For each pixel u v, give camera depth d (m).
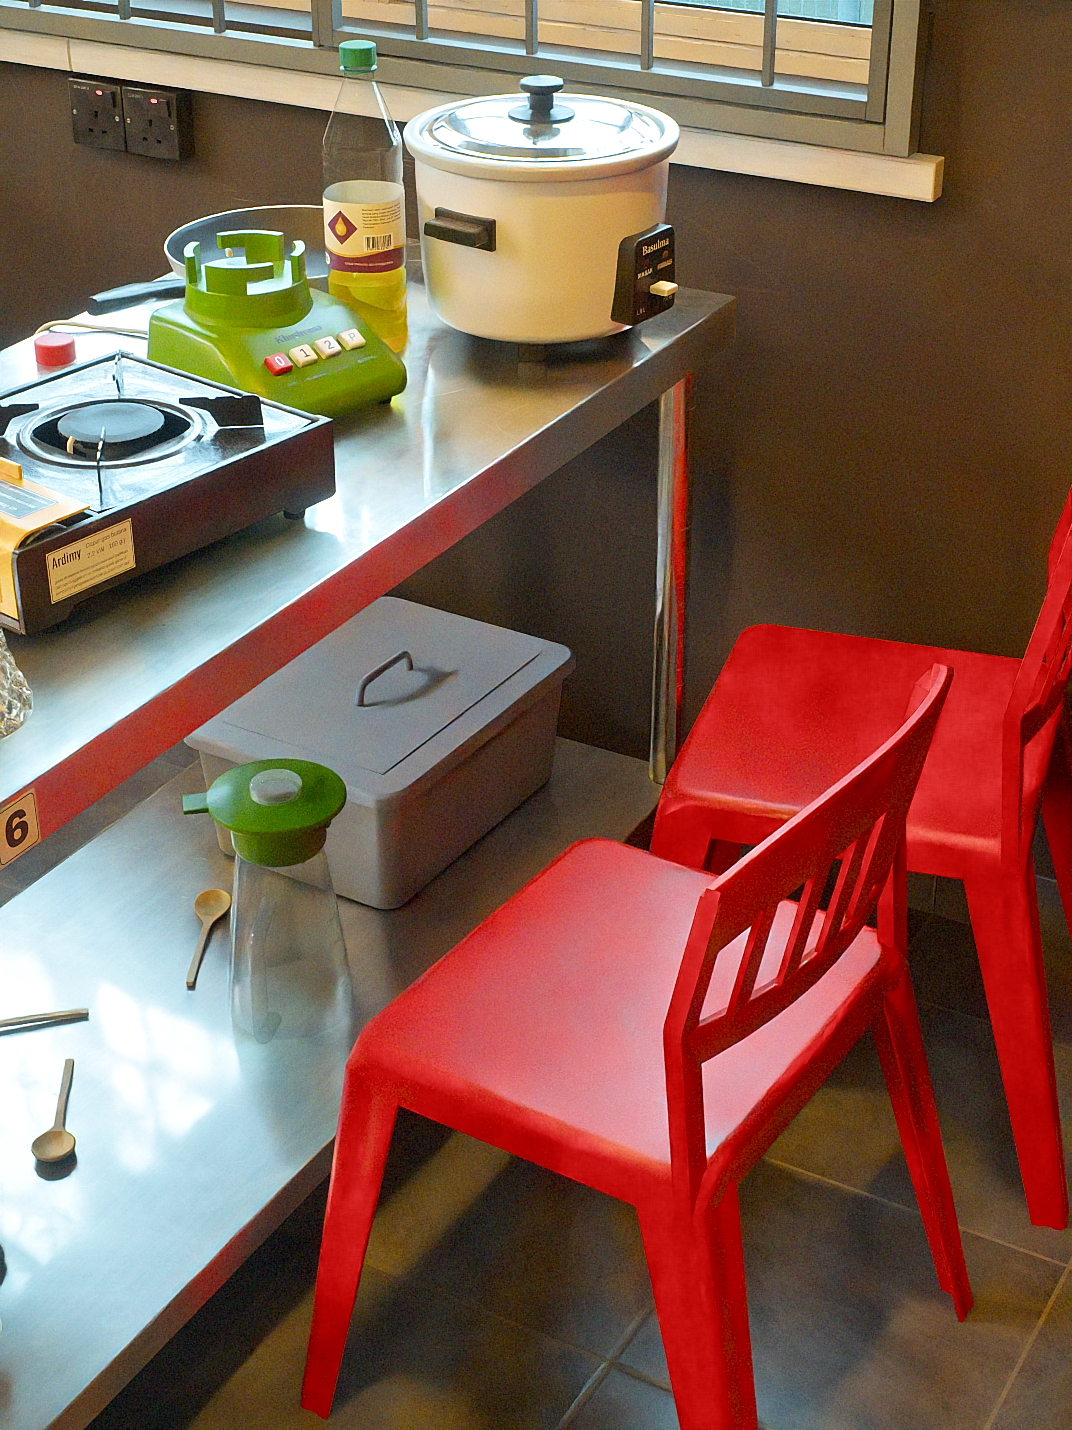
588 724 2.971
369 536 1.916
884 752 1.679
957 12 2.314
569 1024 1.938
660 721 2.668
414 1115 2.485
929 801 2.248
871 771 1.659
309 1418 2.106
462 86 2.589
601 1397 2.127
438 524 1.988
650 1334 2.197
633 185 2.189
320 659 2.632
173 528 1.805
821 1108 2.493
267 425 1.915
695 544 2.762
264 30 2.750
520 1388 2.137
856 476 2.609
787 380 2.599
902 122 2.344
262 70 2.741
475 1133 1.866
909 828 2.200
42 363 2.271
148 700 1.670
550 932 2.054
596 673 2.927
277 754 2.445
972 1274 2.267
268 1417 2.107
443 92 2.629
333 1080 2.224
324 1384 2.087
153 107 2.845
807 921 1.728
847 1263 2.282
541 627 2.940
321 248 2.565
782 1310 2.225
